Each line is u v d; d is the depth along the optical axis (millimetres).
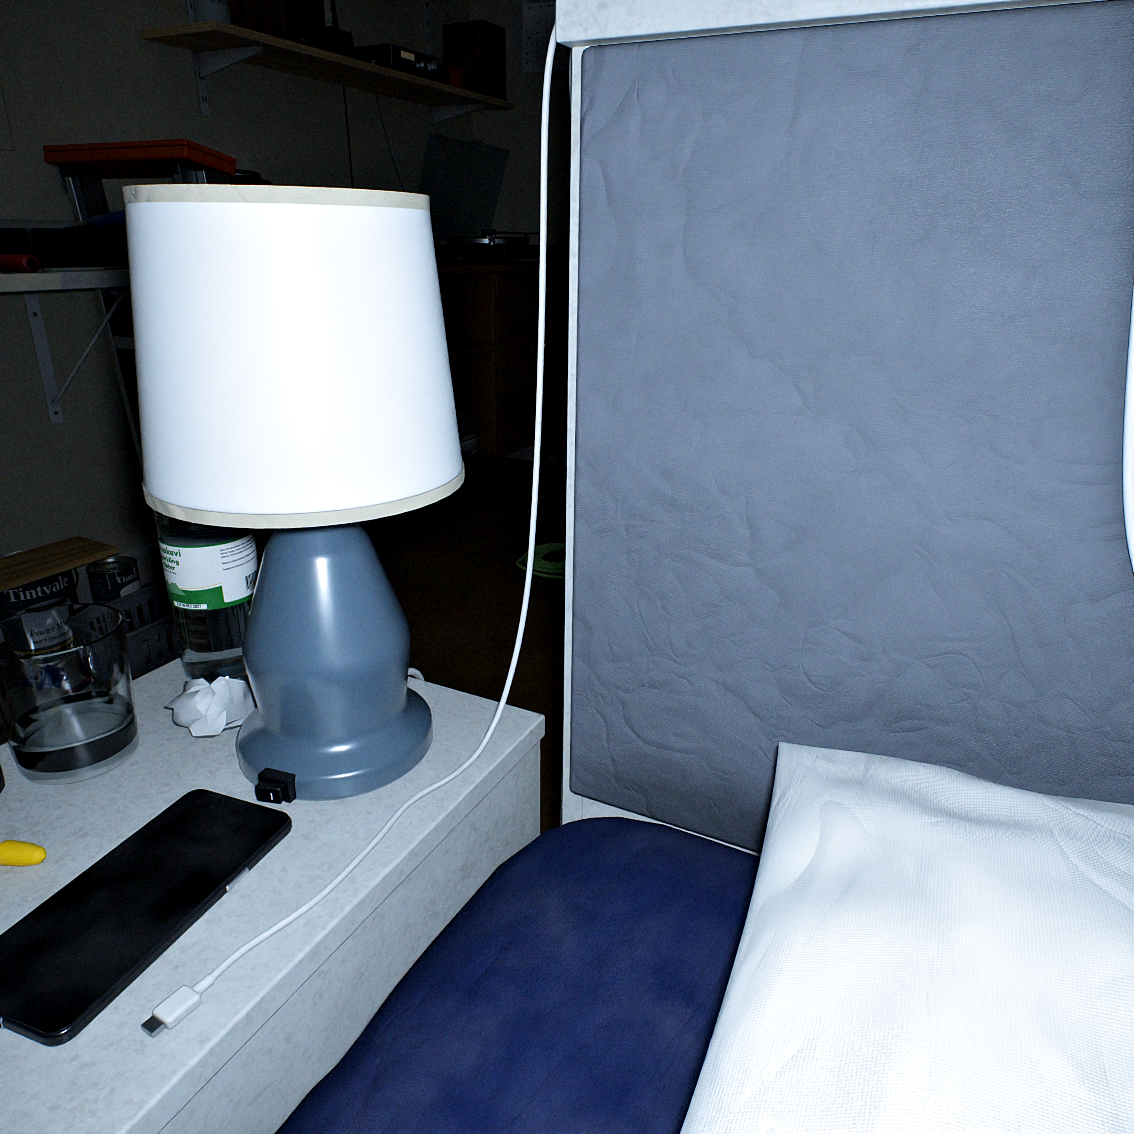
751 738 511
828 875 326
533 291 2943
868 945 275
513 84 3025
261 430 395
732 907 432
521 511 2837
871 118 379
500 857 581
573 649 551
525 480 3198
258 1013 374
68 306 1913
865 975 265
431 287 438
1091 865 295
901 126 375
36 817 485
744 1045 261
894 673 457
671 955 403
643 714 541
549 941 411
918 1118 211
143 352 408
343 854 460
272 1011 383
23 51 1737
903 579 439
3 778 482
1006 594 418
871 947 273
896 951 268
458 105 2844
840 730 482
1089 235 357
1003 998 243
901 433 416
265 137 2316
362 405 407
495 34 2783
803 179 399
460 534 2610
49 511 1957
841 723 481
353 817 489
